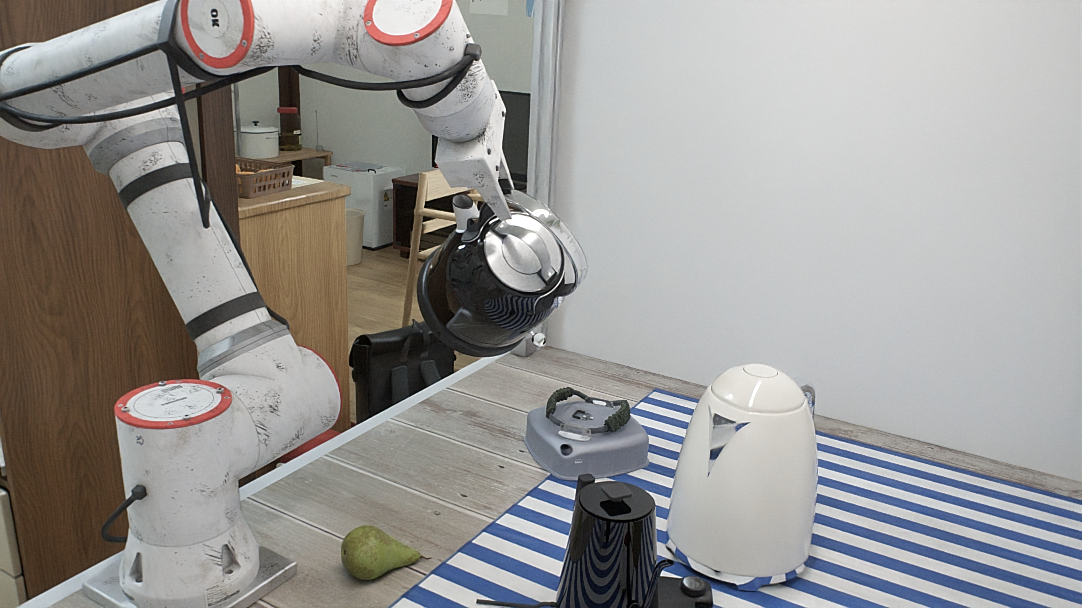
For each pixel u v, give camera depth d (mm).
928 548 1135
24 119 889
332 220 2225
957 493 1273
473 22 4719
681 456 1074
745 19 1405
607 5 1518
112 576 979
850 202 1394
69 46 811
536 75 1578
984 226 1303
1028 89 1228
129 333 1772
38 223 1563
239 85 5201
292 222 2109
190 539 921
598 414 1346
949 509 1230
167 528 911
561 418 1318
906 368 1415
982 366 1354
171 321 1855
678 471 1077
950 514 1217
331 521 1138
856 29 1324
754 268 1504
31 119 824
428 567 1055
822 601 1023
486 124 873
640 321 1643
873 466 1342
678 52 1475
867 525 1183
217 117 1769
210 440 906
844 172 1387
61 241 1607
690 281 1571
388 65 772
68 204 1604
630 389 1580
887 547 1134
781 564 1029
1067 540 1165
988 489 1288
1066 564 1112
